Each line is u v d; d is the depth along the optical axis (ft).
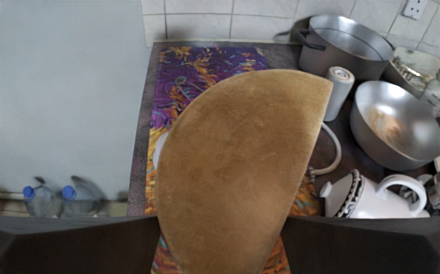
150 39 1.794
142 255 0.275
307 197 1.068
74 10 1.470
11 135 2.359
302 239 0.271
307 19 1.799
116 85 2.096
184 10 1.645
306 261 0.252
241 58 1.713
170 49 1.719
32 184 3.301
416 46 2.048
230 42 1.868
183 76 1.526
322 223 0.218
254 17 1.755
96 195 3.757
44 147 2.627
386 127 1.395
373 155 1.118
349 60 1.338
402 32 1.914
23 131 2.346
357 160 1.241
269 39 1.927
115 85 2.094
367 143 1.114
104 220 0.218
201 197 0.339
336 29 1.757
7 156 2.657
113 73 1.988
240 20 1.765
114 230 0.202
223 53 1.734
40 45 1.613
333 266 0.185
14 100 1.978
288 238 0.331
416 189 0.721
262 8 1.700
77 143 2.656
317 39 1.426
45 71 1.819
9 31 1.423
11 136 2.372
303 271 0.258
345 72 1.223
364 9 1.731
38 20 1.443
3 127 2.230
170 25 1.726
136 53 1.873
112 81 2.054
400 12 1.740
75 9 1.466
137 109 2.372
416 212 0.764
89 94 2.122
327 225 0.207
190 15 1.684
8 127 2.248
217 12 1.692
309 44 1.364
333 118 1.365
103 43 1.742
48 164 2.918
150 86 1.459
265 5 1.681
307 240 0.255
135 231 0.258
